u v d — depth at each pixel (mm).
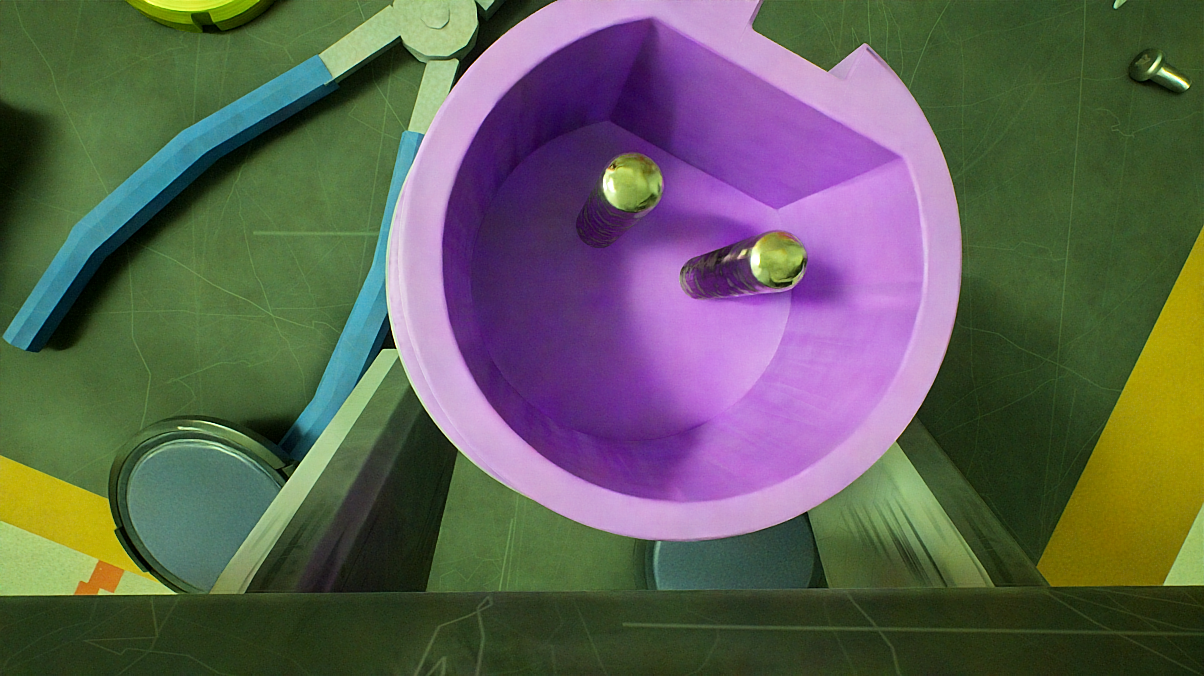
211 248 209
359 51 201
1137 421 245
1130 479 246
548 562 224
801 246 61
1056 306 236
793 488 59
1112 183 236
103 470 209
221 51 206
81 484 209
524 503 222
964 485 71
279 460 188
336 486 74
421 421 94
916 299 60
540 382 86
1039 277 235
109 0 202
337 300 213
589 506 58
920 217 59
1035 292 235
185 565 205
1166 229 239
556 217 85
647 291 87
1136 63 231
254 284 210
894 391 60
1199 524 1233
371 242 213
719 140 75
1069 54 232
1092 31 232
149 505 199
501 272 85
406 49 211
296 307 212
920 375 60
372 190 212
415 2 202
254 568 63
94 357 207
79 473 209
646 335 87
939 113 228
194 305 209
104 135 204
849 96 58
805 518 224
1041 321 236
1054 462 240
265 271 211
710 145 77
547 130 79
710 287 75
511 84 55
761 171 78
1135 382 244
